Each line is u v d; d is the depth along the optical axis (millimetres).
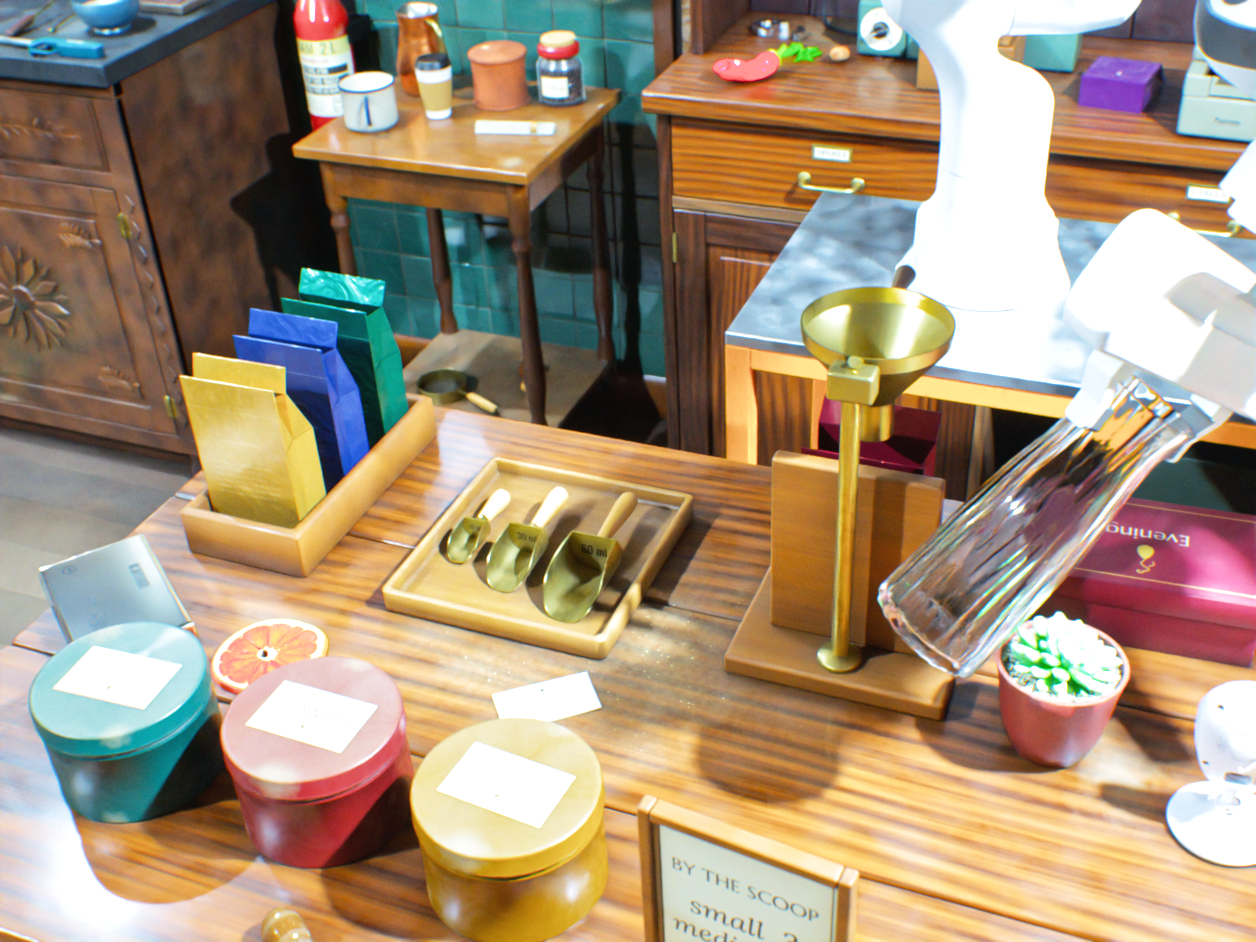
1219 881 938
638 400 3158
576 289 3067
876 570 1070
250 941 934
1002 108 1449
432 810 909
